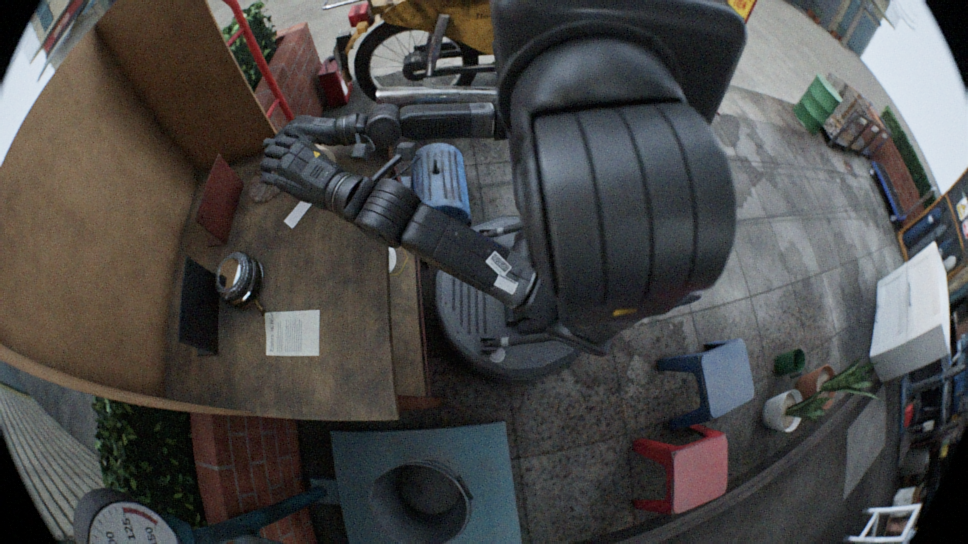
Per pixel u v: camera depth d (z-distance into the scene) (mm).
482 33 1137
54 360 146
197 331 420
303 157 416
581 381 1141
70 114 171
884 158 1629
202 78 407
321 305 509
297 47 1250
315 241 553
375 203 404
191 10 274
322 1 2409
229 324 489
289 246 549
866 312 1181
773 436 982
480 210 1407
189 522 426
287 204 584
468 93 1336
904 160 1299
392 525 724
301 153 416
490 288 434
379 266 536
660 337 1198
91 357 241
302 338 486
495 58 259
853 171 1726
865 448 789
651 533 875
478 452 981
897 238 1452
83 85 182
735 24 124
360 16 1005
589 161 127
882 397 903
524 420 1089
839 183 1623
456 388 1133
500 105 203
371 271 533
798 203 1493
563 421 1085
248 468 676
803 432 959
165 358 450
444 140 1559
